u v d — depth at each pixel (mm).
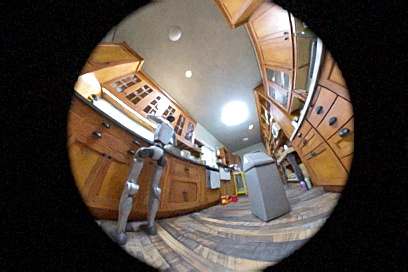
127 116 991
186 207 800
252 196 704
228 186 2104
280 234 195
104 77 446
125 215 202
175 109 1869
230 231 380
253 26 538
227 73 1842
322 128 321
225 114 3071
